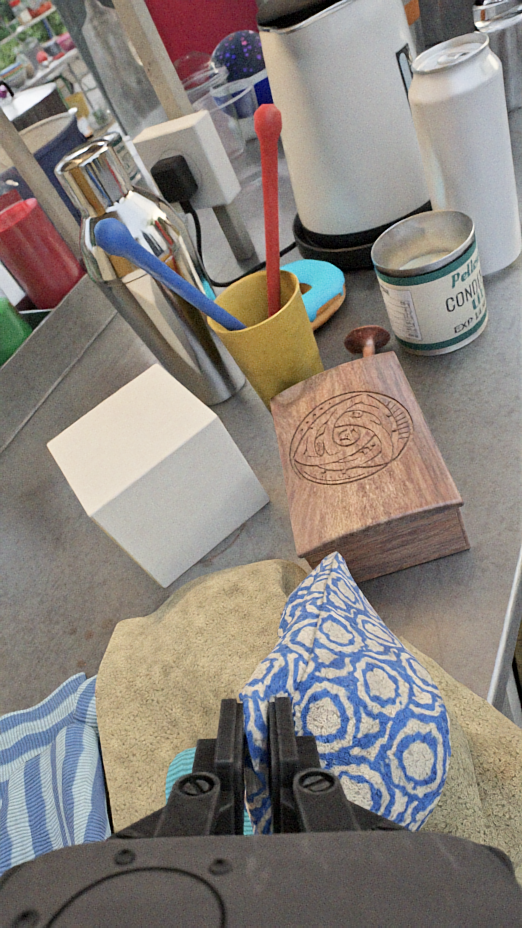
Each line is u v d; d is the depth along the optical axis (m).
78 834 0.267
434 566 0.350
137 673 0.340
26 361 0.646
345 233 0.578
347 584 0.272
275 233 0.415
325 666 0.208
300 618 0.233
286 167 0.845
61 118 0.919
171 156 0.595
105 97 2.309
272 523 0.419
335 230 0.581
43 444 0.607
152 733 0.315
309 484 0.357
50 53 4.004
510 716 0.508
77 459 0.399
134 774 0.301
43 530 0.514
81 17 2.095
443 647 0.317
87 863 0.110
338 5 0.453
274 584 0.338
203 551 0.421
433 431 0.418
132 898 0.100
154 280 0.438
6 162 0.968
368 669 0.214
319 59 0.476
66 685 0.388
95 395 0.632
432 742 0.199
